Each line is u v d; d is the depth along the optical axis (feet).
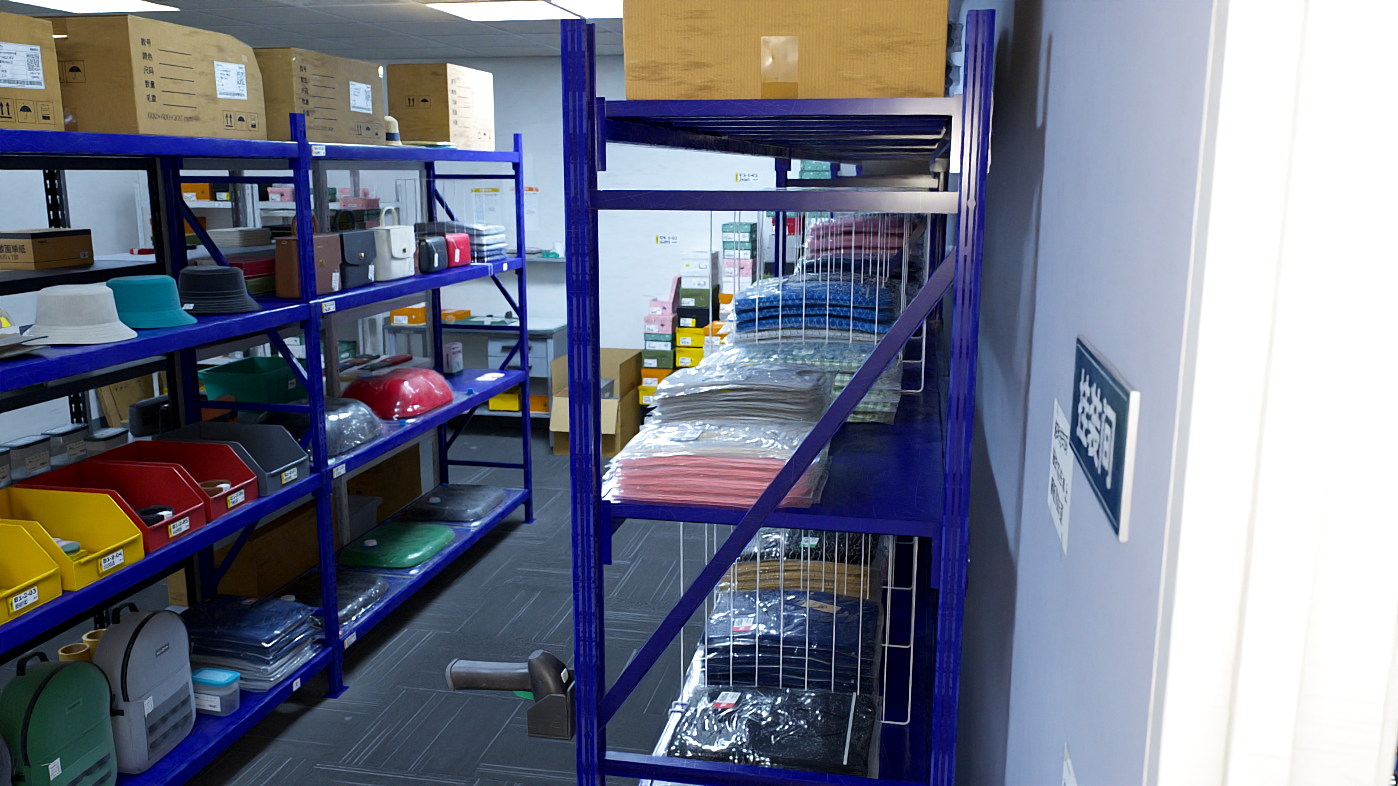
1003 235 5.955
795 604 7.416
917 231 10.678
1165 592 1.885
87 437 11.746
